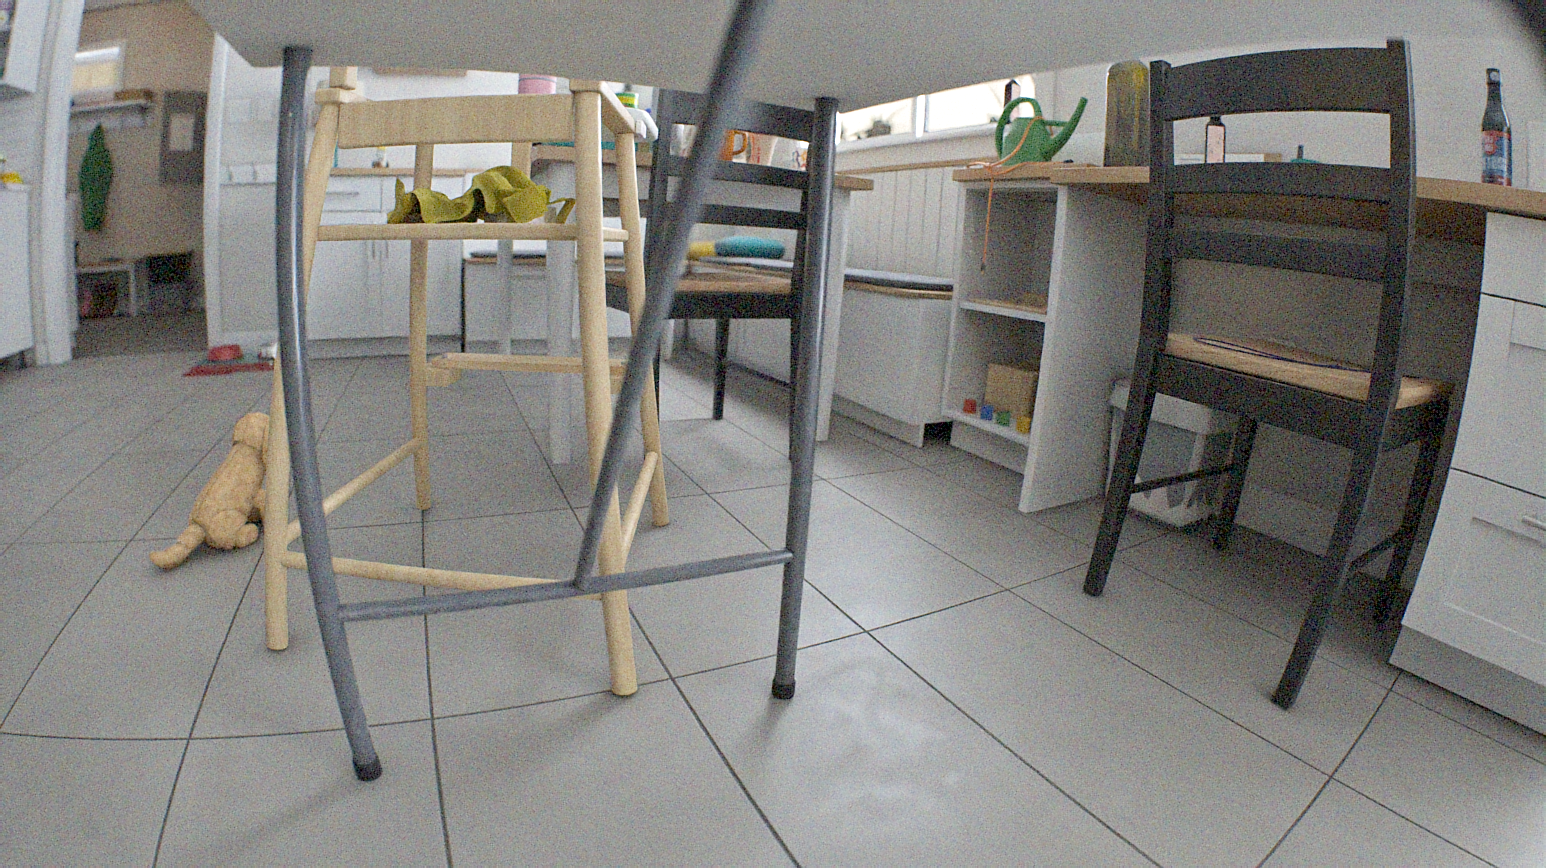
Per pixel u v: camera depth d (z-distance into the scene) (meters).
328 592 0.529
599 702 0.765
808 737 0.729
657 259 0.359
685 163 0.317
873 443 1.965
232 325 2.763
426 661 0.798
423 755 0.628
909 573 1.159
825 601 1.051
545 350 3.177
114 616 0.719
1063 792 0.629
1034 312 1.634
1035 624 0.987
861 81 0.573
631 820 0.585
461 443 1.715
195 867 0.398
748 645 0.917
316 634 0.808
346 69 0.708
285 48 0.423
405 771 0.599
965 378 1.933
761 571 1.144
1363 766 0.577
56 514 0.959
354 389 2.219
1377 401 0.645
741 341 2.880
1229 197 1.079
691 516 1.362
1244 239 0.796
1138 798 0.605
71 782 0.416
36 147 2.020
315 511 0.512
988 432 1.841
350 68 0.716
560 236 0.774
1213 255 0.849
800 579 0.766
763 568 1.155
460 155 3.118
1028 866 0.531
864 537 1.305
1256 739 0.671
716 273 1.960
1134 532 1.356
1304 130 1.182
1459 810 0.445
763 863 0.544
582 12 0.411
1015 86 1.971
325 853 0.469
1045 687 0.823
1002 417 1.766
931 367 1.906
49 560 0.798
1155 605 1.035
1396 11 0.211
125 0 3.551
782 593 0.775
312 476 0.507
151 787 0.465
